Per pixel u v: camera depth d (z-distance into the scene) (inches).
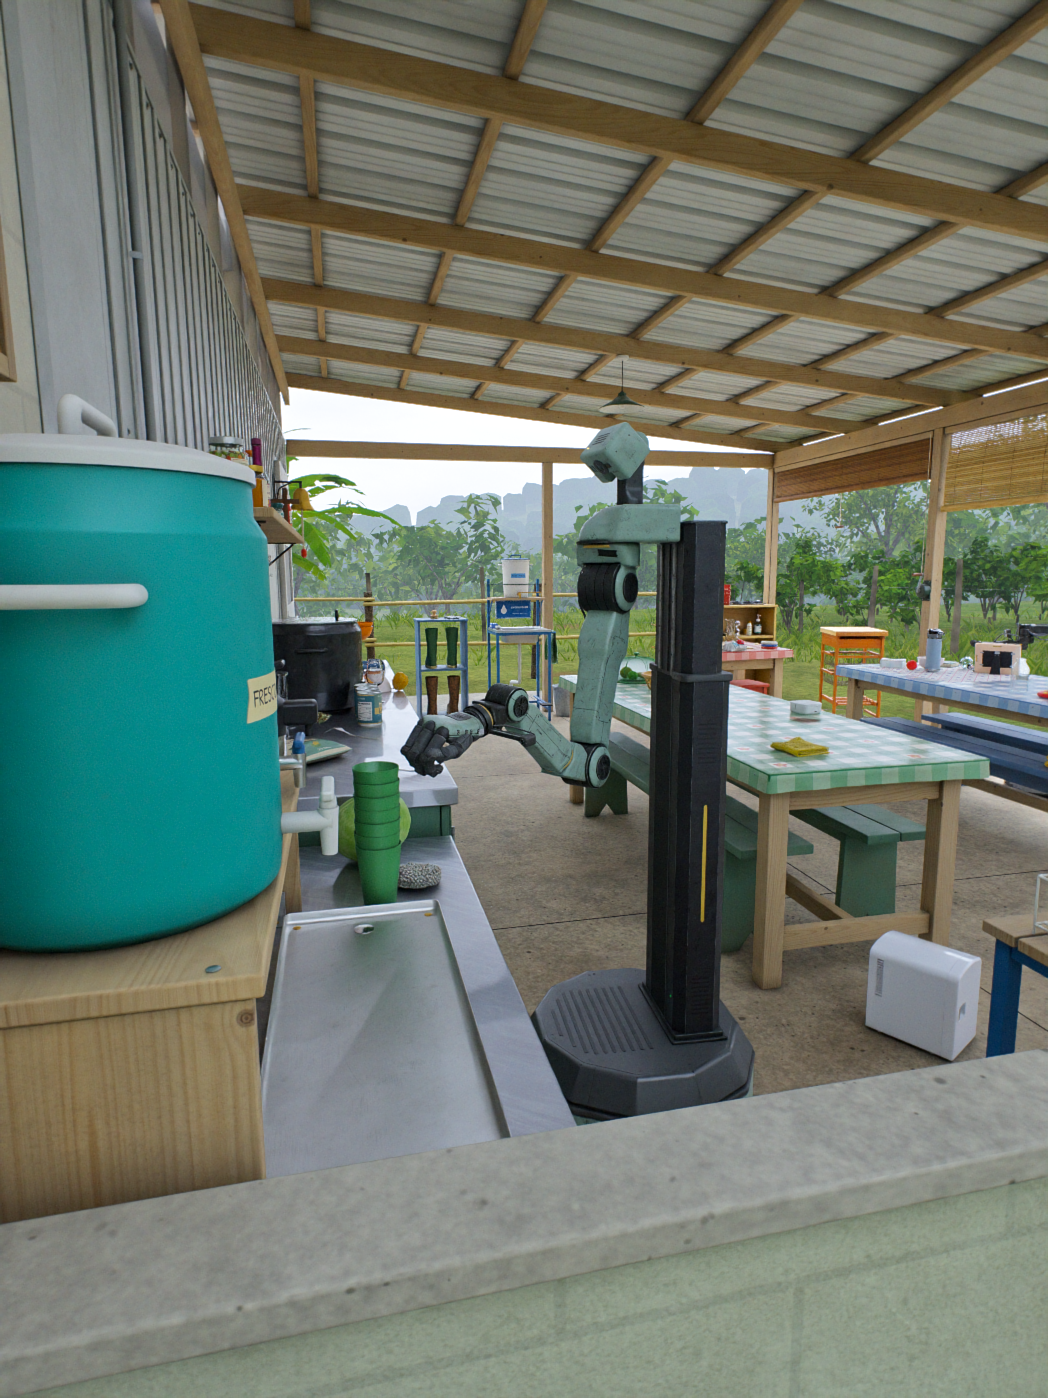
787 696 350.19
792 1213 24.07
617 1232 22.77
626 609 71.57
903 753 106.60
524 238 150.73
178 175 88.78
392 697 118.35
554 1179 24.57
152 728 26.03
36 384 43.50
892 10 89.67
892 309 169.74
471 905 54.22
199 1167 25.97
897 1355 26.95
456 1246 22.17
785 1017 97.58
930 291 164.77
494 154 126.29
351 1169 25.03
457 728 55.41
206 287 106.53
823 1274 25.71
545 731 64.53
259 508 75.39
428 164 131.03
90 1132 25.01
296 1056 37.34
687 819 71.98
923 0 87.88
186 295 90.66
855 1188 24.48
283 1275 21.30
